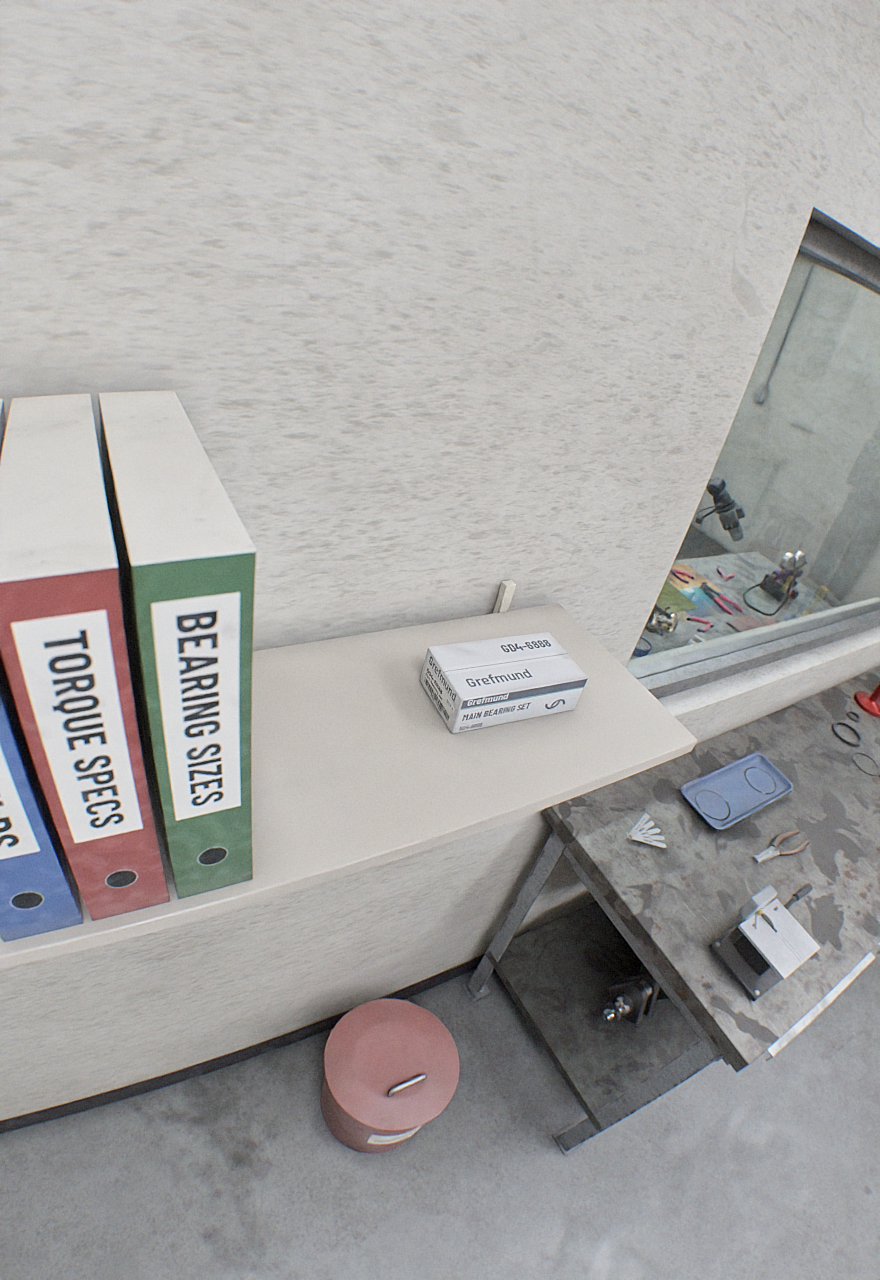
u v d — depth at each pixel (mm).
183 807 389
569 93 479
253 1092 1471
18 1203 1101
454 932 1593
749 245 679
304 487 621
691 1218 1343
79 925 412
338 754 600
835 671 1861
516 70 448
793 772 1548
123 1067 1253
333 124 423
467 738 651
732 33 491
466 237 532
